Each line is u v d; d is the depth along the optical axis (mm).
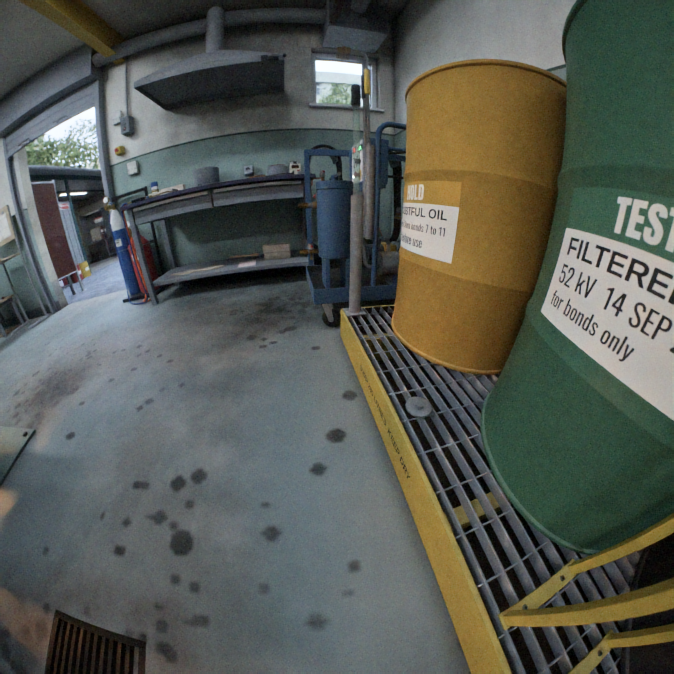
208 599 291
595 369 201
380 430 680
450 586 279
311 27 996
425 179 530
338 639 246
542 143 304
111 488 460
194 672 151
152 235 1830
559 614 94
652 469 116
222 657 192
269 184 1364
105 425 650
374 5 750
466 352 661
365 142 803
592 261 194
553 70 330
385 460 610
